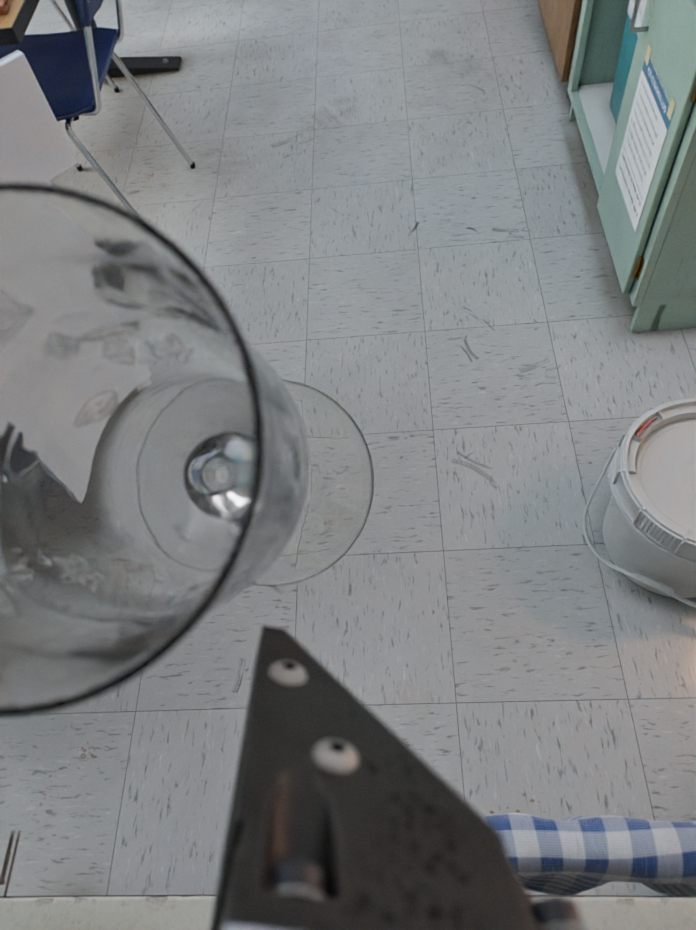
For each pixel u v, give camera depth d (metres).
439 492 1.491
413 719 1.251
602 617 1.311
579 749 1.196
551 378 1.618
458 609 1.350
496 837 0.081
